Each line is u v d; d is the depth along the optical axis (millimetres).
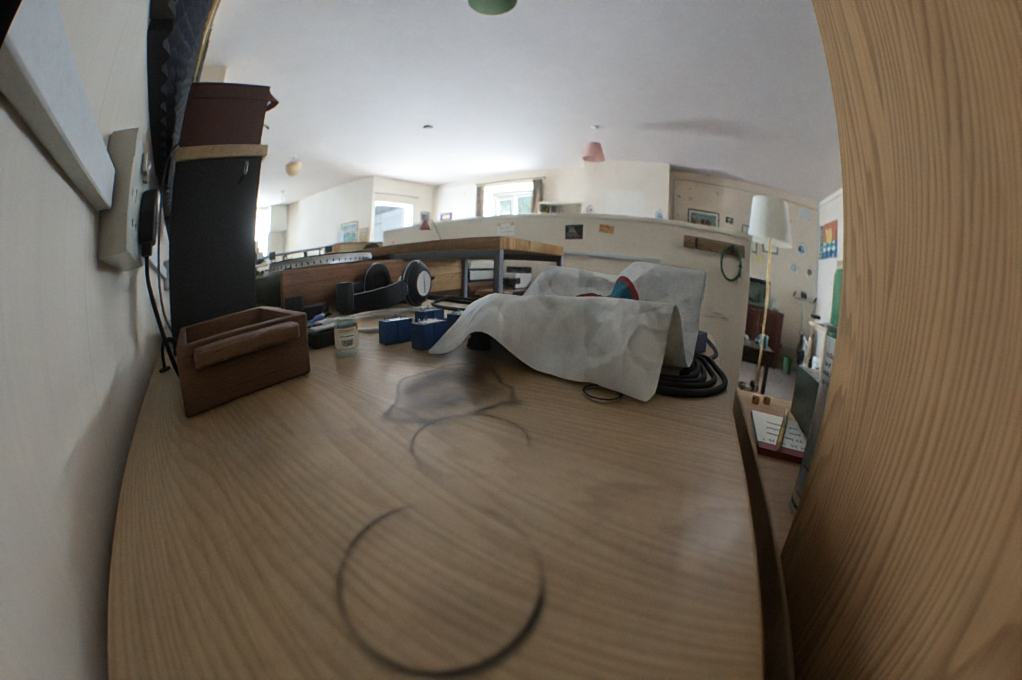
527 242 1147
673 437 182
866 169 80
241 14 611
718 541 104
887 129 54
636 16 1496
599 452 165
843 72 75
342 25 1284
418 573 88
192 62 225
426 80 2430
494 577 91
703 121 2843
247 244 371
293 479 114
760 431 330
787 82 1543
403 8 1343
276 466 118
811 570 114
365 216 5709
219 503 83
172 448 97
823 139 2020
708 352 405
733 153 3416
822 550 108
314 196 5797
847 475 100
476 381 247
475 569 93
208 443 116
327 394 204
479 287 2258
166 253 550
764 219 1843
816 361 3382
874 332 87
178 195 210
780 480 248
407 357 299
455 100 2959
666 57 1904
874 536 67
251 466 112
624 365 233
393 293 567
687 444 174
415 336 325
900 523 52
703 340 395
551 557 101
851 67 66
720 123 2750
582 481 141
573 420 198
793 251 4195
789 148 2603
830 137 1906
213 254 308
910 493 50
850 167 96
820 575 102
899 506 55
